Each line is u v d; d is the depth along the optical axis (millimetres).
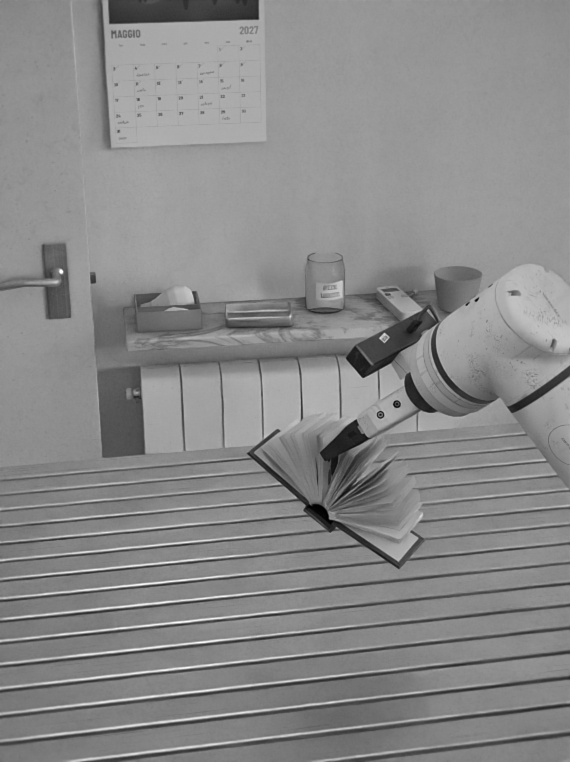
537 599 1729
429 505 1962
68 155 2539
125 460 2106
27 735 1487
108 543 1870
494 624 1678
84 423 2746
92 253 2751
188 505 1969
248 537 1886
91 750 1463
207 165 2716
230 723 1503
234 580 1779
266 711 1526
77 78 2617
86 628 1679
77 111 2512
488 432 2186
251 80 2652
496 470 2062
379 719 1507
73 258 2615
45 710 1532
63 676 1587
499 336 1347
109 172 2694
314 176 2754
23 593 1754
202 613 1707
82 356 2692
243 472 2067
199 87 2644
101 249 2751
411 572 1793
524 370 1353
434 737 1477
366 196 2785
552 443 1366
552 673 1583
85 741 1477
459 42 2692
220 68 2636
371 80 2696
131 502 1979
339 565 1814
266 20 2625
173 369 2788
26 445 2743
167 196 2728
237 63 2637
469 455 2110
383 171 2770
